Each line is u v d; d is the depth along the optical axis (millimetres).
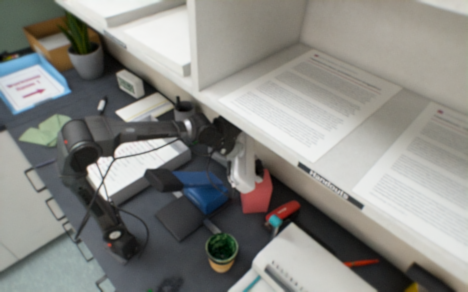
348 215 891
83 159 560
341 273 724
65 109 1306
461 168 439
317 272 725
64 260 1780
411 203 395
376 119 515
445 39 498
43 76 1470
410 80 570
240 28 546
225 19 509
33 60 1521
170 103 1344
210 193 918
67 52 1479
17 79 1449
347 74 609
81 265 1761
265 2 553
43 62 1515
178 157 1056
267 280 754
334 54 658
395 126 503
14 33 1604
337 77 601
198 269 833
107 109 1311
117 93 1393
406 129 496
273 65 632
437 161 447
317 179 441
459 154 458
